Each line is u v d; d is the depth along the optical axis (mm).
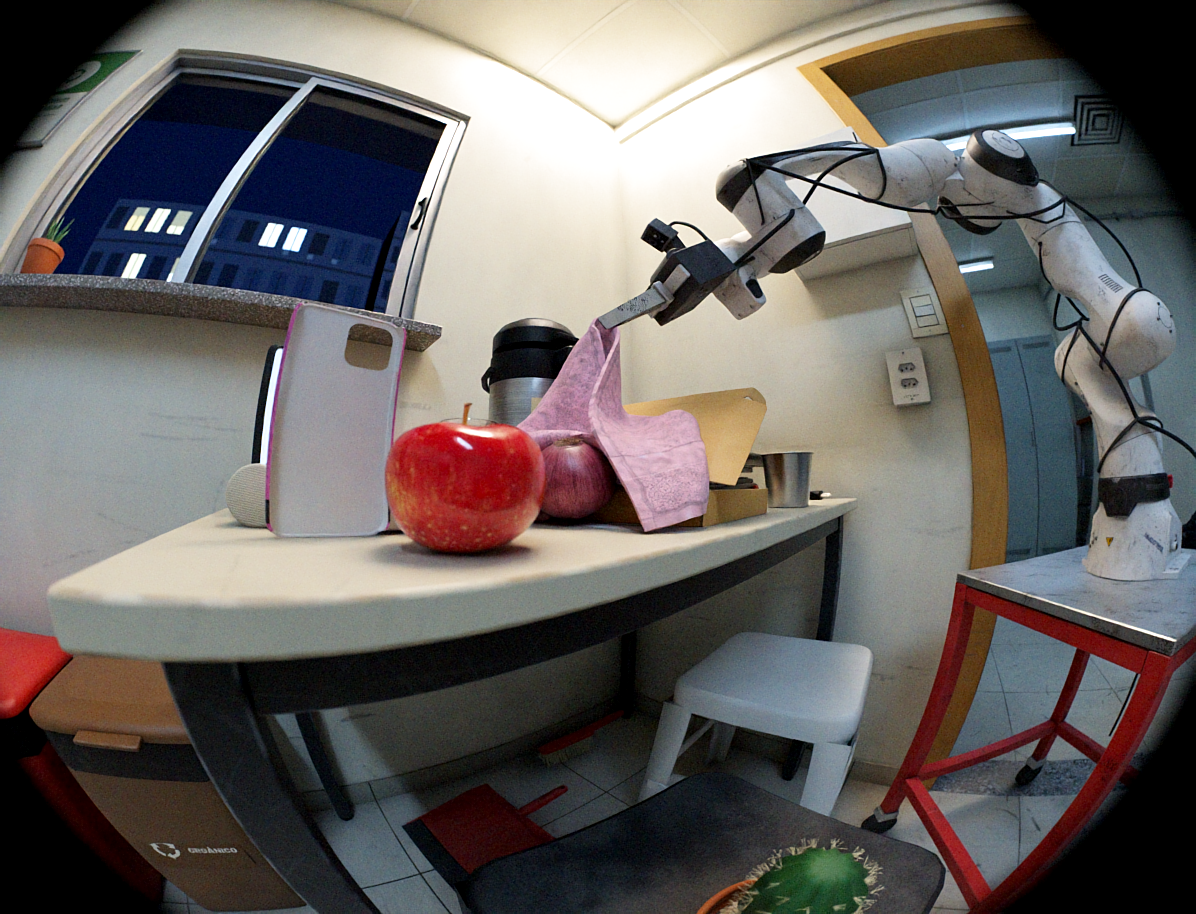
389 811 445
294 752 409
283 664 90
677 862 149
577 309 996
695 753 718
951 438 500
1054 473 1346
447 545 154
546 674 823
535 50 805
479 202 798
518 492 157
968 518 463
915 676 471
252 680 81
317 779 415
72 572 215
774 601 743
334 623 84
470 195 780
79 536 238
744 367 852
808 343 731
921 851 78
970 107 525
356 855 292
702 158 929
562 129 1032
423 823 429
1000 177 197
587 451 303
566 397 422
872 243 531
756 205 385
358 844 323
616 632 197
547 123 983
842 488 665
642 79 963
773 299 792
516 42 755
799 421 746
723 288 486
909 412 566
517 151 887
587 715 883
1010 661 648
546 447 338
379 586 100
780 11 474
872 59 424
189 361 400
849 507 549
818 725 325
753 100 756
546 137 974
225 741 63
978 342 443
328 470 188
